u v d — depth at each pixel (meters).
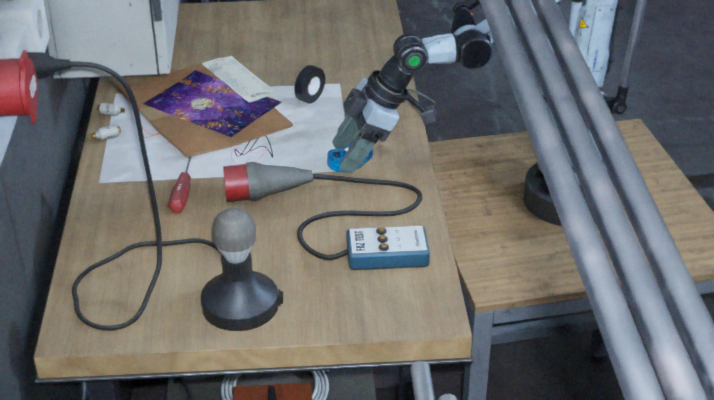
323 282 1.658
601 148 0.473
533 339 2.677
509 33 0.550
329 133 1.994
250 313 1.564
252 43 2.276
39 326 1.662
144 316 1.598
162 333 1.569
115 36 1.799
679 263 0.403
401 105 2.073
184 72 2.171
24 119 1.624
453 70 3.754
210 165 1.913
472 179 2.091
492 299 1.812
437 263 1.693
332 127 2.011
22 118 1.612
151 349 1.542
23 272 1.579
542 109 0.491
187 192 1.820
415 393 0.911
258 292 1.582
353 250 1.670
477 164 2.132
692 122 3.478
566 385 2.551
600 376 2.573
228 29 2.328
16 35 1.435
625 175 0.450
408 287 1.648
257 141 1.974
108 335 1.565
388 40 2.284
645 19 4.061
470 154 2.160
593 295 0.394
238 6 2.417
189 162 1.905
